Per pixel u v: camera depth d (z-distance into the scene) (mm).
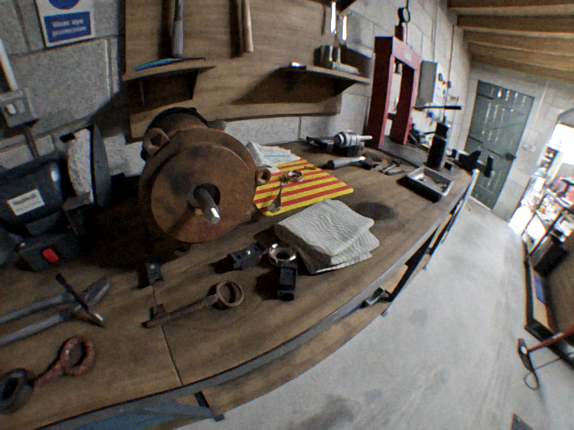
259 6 428
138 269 255
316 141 781
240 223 367
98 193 249
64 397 76
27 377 66
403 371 761
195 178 201
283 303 240
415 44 907
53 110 264
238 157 218
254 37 495
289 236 318
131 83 349
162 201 190
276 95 660
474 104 2063
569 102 802
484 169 739
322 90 748
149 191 189
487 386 512
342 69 612
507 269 1259
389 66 620
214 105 565
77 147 192
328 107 810
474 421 394
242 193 246
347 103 879
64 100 274
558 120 982
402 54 608
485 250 1538
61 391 78
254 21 458
